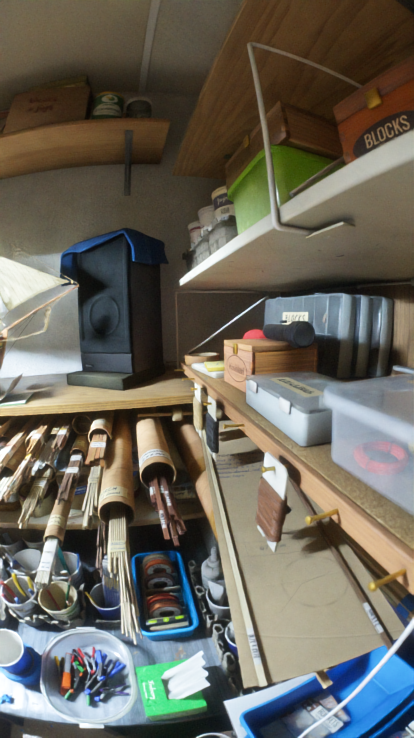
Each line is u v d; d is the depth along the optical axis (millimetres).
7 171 632
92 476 437
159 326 764
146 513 639
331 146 239
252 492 367
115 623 450
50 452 477
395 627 124
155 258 694
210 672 346
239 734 157
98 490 405
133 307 644
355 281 543
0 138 455
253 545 264
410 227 175
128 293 625
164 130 596
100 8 262
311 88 317
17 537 651
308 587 196
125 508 371
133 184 798
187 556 722
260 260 388
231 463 453
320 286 690
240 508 333
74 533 789
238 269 471
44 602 431
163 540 792
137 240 613
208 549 722
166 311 906
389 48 154
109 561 264
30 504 379
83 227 790
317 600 179
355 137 146
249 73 300
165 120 558
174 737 404
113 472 409
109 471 415
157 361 764
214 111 426
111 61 506
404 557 103
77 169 739
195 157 633
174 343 930
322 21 147
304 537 267
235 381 491
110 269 635
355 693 79
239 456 477
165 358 932
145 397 570
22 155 573
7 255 741
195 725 468
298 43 207
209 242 535
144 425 561
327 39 182
